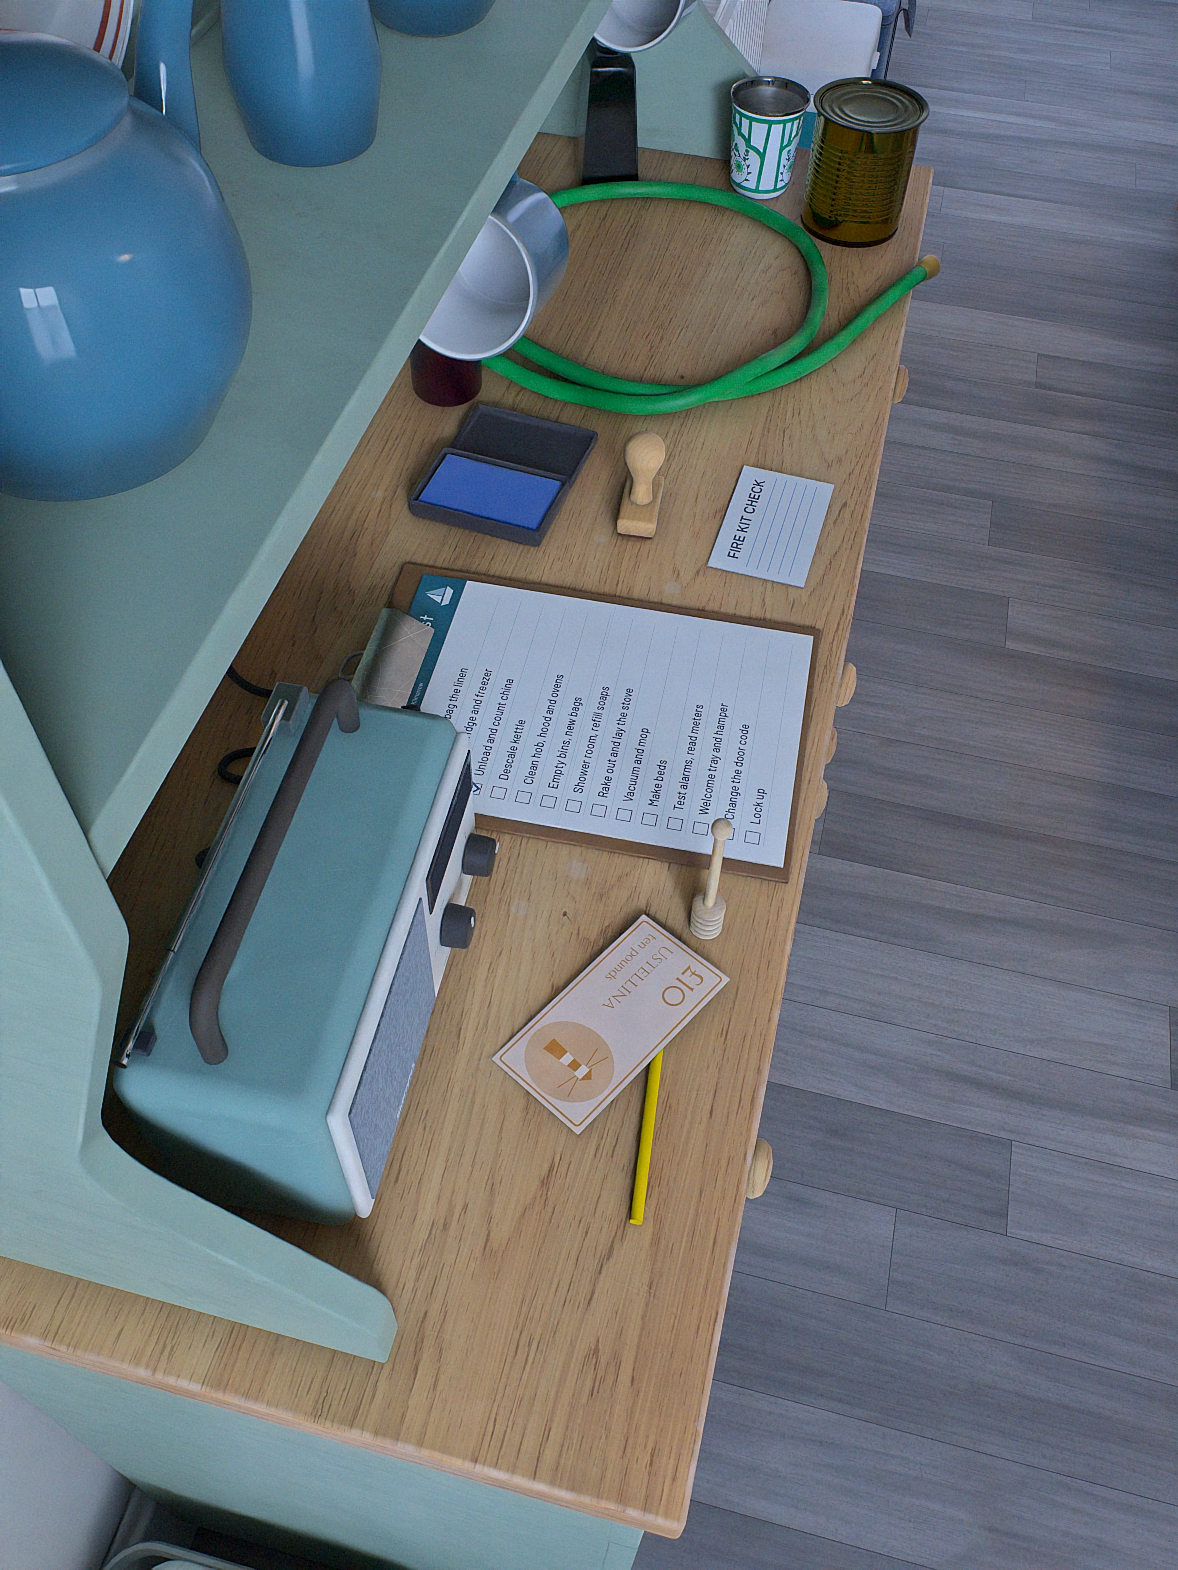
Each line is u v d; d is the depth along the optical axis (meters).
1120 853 1.950
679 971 0.792
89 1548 1.157
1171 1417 1.476
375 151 0.602
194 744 0.900
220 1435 0.836
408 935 0.659
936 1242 1.589
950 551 2.345
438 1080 0.754
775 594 1.005
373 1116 0.647
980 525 2.390
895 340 1.214
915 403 2.608
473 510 1.033
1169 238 3.014
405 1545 1.031
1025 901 1.893
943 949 1.841
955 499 2.433
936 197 3.099
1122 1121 1.691
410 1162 0.724
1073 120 3.351
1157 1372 1.505
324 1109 0.591
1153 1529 1.407
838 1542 1.392
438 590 0.991
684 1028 0.778
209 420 0.449
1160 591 2.296
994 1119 1.688
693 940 0.815
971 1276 1.565
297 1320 0.634
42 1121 0.492
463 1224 0.704
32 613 0.417
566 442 1.105
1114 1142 1.673
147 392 0.405
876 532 2.371
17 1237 0.645
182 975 0.622
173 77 0.468
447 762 0.716
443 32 0.668
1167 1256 1.586
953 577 2.304
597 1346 0.668
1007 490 2.452
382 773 0.699
